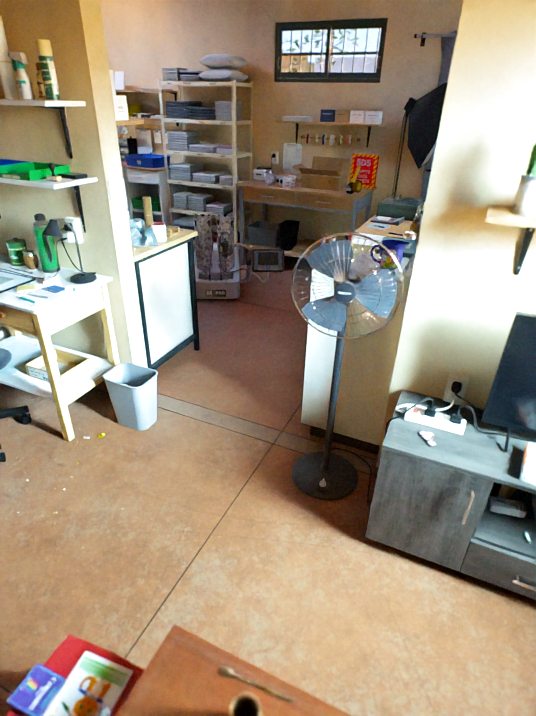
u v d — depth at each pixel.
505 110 1.366
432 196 1.554
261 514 2.028
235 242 5.177
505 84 1.338
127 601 1.667
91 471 2.238
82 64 1.917
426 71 4.059
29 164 2.231
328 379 2.276
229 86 4.815
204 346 3.384
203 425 2.570
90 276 2.320
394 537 1.791
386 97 4.278
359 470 2.282
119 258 2.336
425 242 1.630
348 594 1.708
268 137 4.907
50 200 2.337
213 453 2.369
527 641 1.572
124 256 2.366
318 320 1.804
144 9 4.852
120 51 5.173
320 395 2.342
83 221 2.298
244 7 4.442
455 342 1.748
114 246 2.294
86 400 2.756
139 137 5.533
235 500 2.096
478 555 1.656
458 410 1.659
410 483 1.639
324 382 2.294
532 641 1.572
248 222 5.458
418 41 3.987
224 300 4.160
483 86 1.362
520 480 1.476
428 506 1.652
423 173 4.371
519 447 1.618
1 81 1.977
